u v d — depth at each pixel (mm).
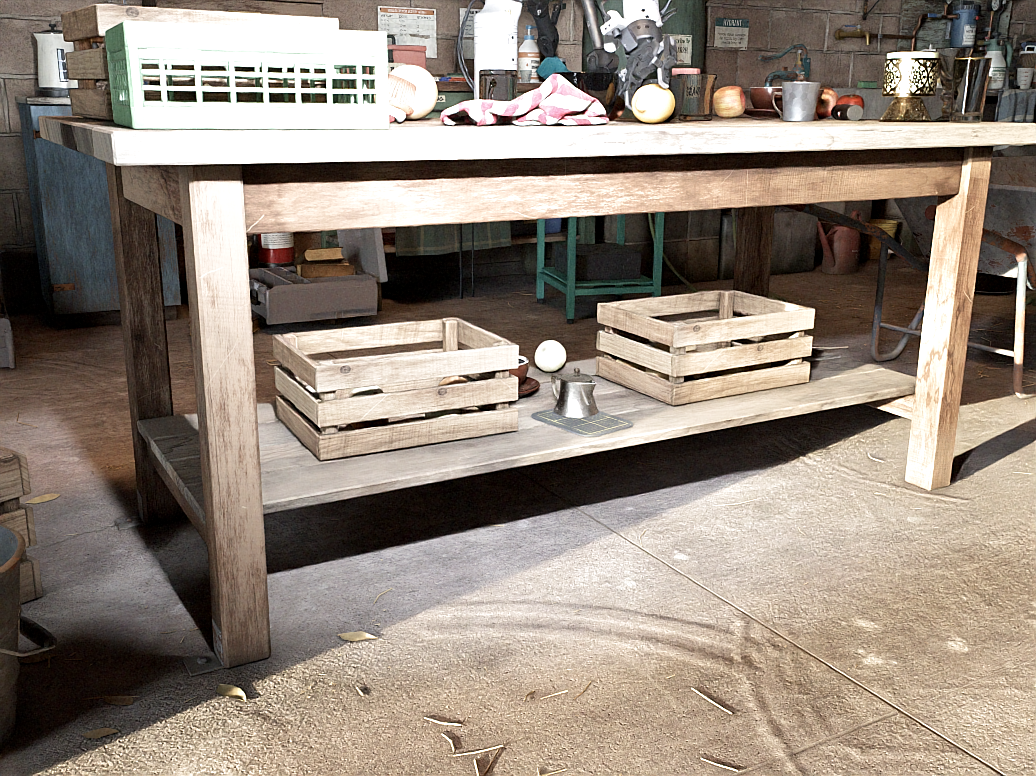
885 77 2192
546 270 4214
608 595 1790
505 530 2053
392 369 1789
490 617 1711
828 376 2358
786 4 5470
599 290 3927
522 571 1877
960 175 2115
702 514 2143
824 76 5716
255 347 3516
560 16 4833
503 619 1704
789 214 5030
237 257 1410
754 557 1946
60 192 3595
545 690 1503
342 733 1399
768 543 2008
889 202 5730
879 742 1394
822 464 2445
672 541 2011
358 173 1483
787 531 2064
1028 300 4375
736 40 5360
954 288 2168
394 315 4052
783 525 2093
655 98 1921
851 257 5097
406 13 4458
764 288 2725
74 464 2397
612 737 1395
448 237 4109
